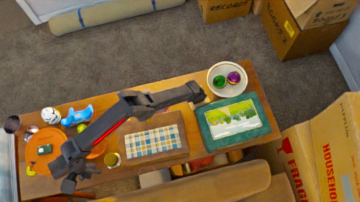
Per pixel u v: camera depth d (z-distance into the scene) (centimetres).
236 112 99.0
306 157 103.6
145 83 200.7
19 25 230.9
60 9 223.5
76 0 219.4
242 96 101.4
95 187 172.3
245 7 209.9
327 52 203.0
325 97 188.4
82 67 209.2
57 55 215.3
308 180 103.4
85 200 169.1
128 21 225.1
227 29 216.4
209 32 216.0
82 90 201.1
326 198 91.9
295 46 180.8
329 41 185.6
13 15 236.6
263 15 209.6
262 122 96.9
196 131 105.7
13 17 235.6
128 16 220.6
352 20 170.1
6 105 200.0
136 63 208.3
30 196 98.6
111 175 100.6
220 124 97.4
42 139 98.5
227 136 95.5
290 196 101.4
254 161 96.3
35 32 226.4
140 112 75.1
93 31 222.7
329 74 195.8
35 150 97.0
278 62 202.4
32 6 211.2
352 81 184.6
